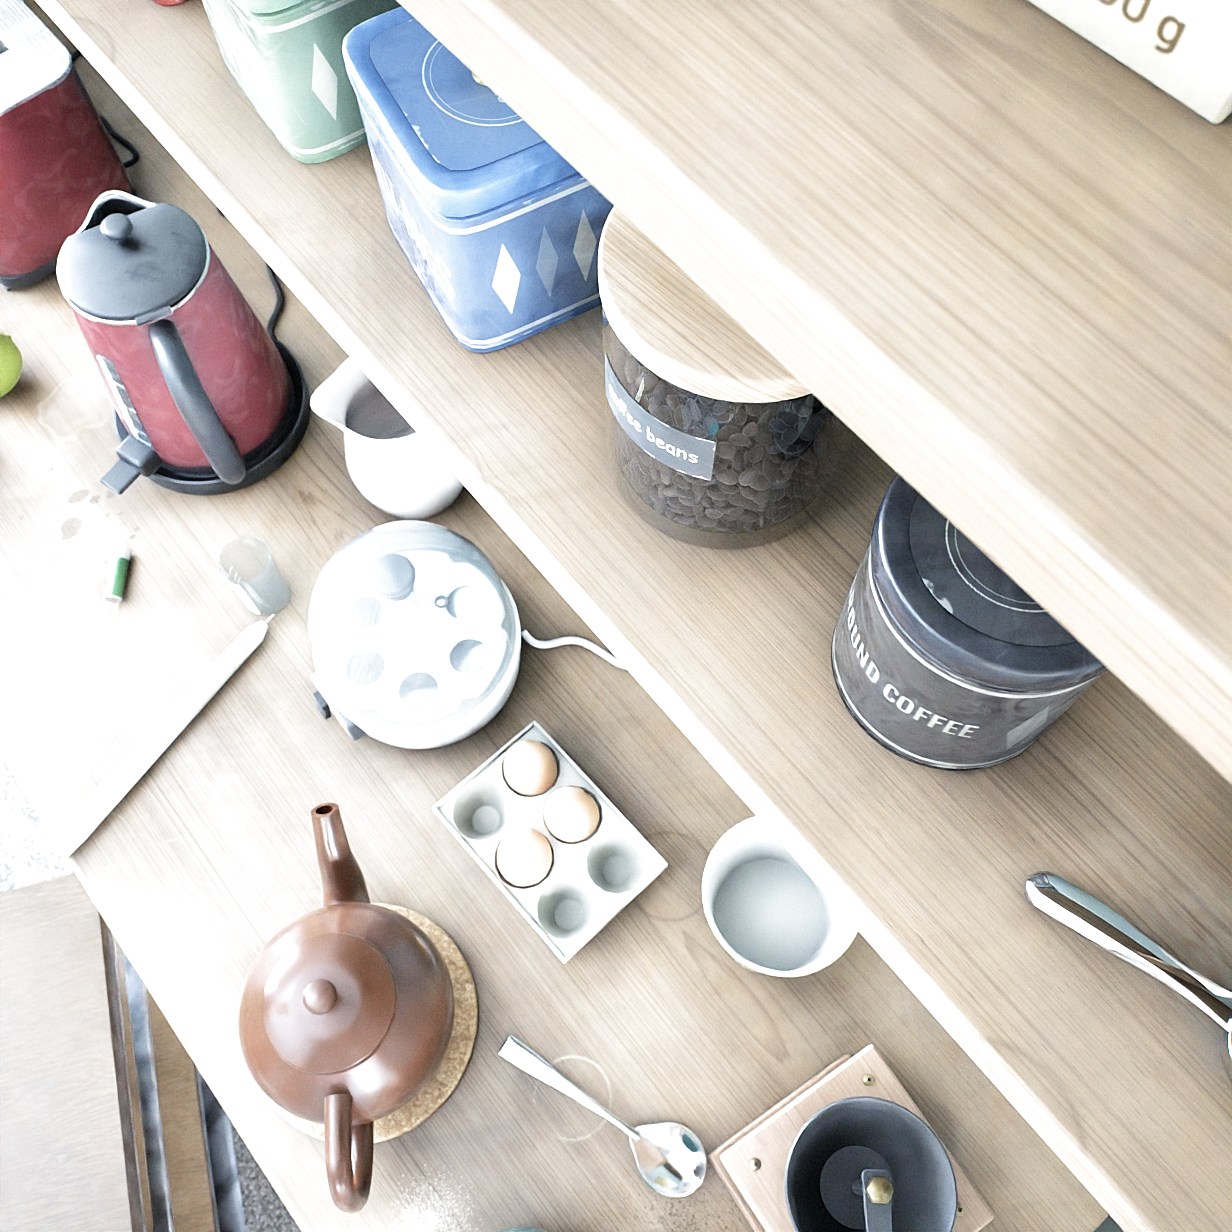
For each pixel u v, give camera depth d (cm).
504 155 48.5
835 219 24.5
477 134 49.0
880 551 40.6
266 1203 168.9
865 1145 78.3
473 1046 91.5
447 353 57.4
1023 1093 43.9
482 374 56.9
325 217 60.8
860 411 24.5
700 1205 87.3
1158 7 24.6
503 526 55.5
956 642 39.0
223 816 99.5
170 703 103.6
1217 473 22.0
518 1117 89.9
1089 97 25.8
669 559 52.7
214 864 97.9
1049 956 45.7
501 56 27.8
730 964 94.2
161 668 104.9
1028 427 22.4
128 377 99.3
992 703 41.5
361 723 96.0
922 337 23.3
